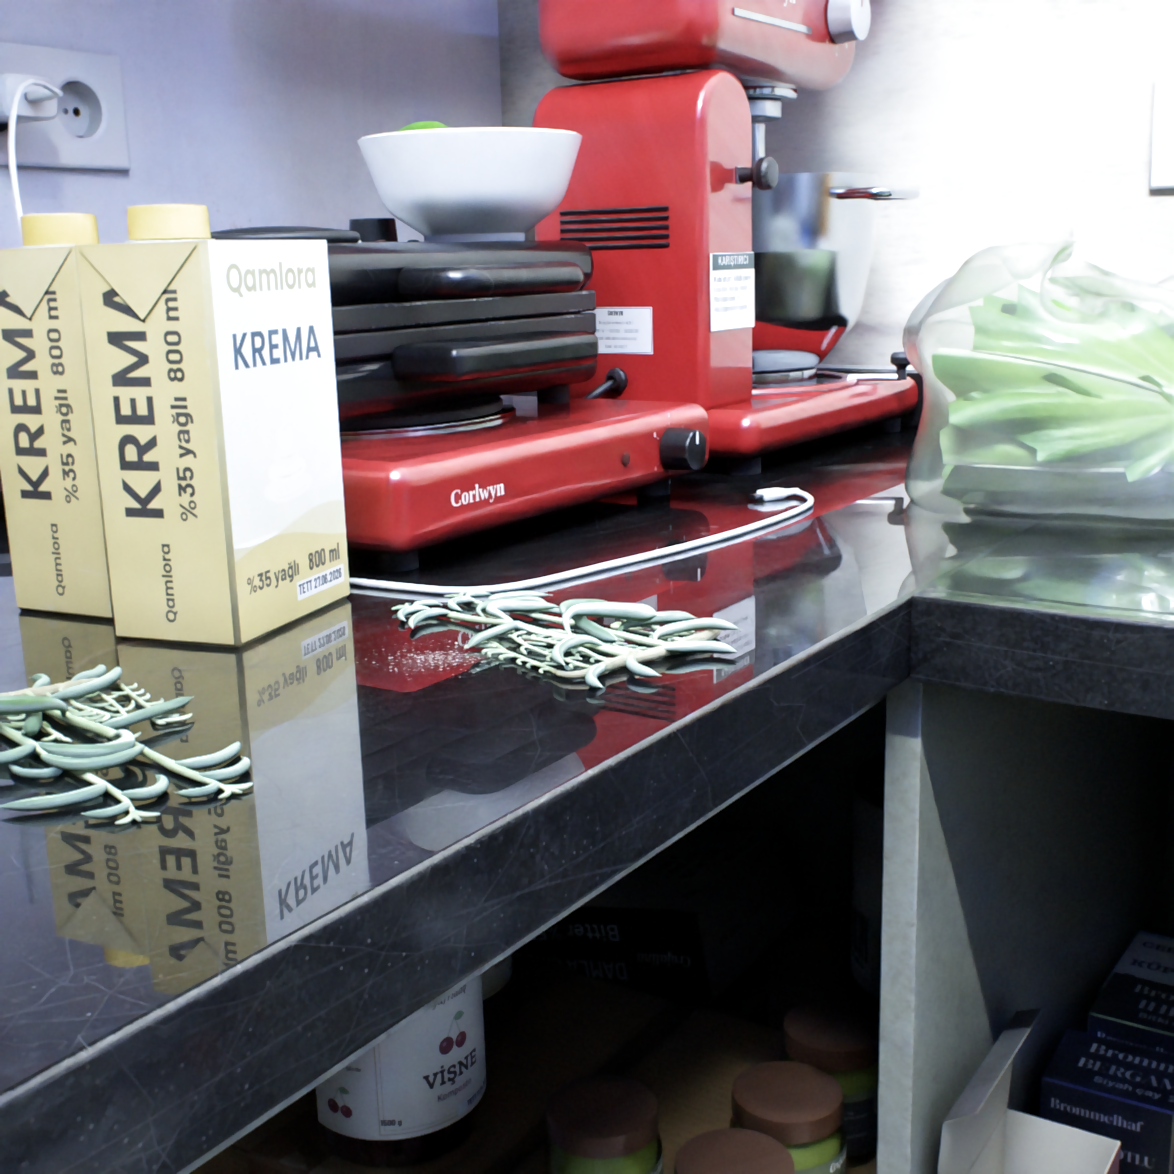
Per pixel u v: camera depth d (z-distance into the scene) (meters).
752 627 0.595
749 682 0.520
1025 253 1.170
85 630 0.621
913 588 0.655
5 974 0.319
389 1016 0.365
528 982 1.104
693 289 0.971
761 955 1.351
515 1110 0.941
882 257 1.238
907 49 1.190
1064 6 1.116
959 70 1.170
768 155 1.277
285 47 1.182
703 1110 0.931
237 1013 0.320
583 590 0.669
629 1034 1.029
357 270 0.747
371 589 0.683
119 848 0.387
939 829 0.710
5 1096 0.273
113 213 1.060
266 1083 0.330
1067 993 0.964
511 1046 1.017
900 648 0.638
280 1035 0.332
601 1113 0.792
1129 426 0.803
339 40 1.232
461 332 0.827
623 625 0.582
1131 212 1.119
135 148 1.070
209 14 1.114
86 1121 0.288
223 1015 0.317
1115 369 0.810
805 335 1.090
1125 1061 0.898
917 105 1.195
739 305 1.004
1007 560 0.707
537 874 0.415
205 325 0.554
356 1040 0.355
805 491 0.923
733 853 1.308
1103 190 1.127
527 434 0.781
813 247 1.057
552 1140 0.789
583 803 0.431
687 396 0.990
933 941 0.720
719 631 0.578
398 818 0.402
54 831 0.400
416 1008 0.374
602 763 0.442
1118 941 1.081
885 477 0.970
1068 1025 0.976
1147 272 1.121
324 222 1.239
